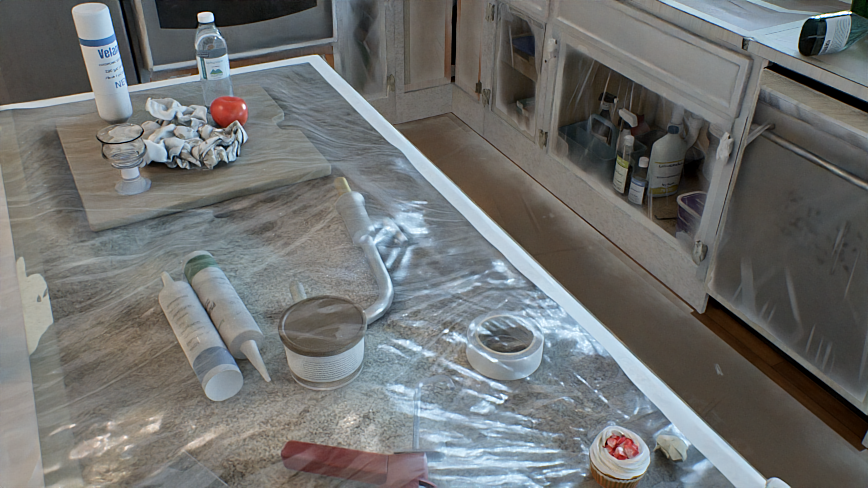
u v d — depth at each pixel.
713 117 2.315
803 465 2.069
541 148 3.126
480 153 3.469
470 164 3.386
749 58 2.120
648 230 2.713
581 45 2.788
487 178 3.288
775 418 2.201
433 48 3.599
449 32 3.594
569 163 3.044
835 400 2.264
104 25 1.478
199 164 1.445
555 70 2.959
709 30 2.191
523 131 3.289
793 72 2.043
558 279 2.717
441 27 3.562
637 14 2.444
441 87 3.717
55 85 2.783
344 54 3.395
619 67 2.634
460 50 3.603
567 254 2.840
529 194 3.183
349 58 3.428
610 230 2.905
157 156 1.416
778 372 2.355
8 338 1.092
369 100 3.573
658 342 2.454
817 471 2.054
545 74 3.016
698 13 2.243
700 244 2.454
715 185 2.379
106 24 1.482
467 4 3.438
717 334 2.492
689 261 2.564
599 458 0.880
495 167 3.366
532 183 3.256
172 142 1.448
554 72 2.962
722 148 2.258
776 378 2.334
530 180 3.274
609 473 0.870
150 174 1.435
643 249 2.759
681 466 0.921
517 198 3.157
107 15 1.481
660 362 2.380
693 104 2.374
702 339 2.468
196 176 1.431
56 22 2.682
